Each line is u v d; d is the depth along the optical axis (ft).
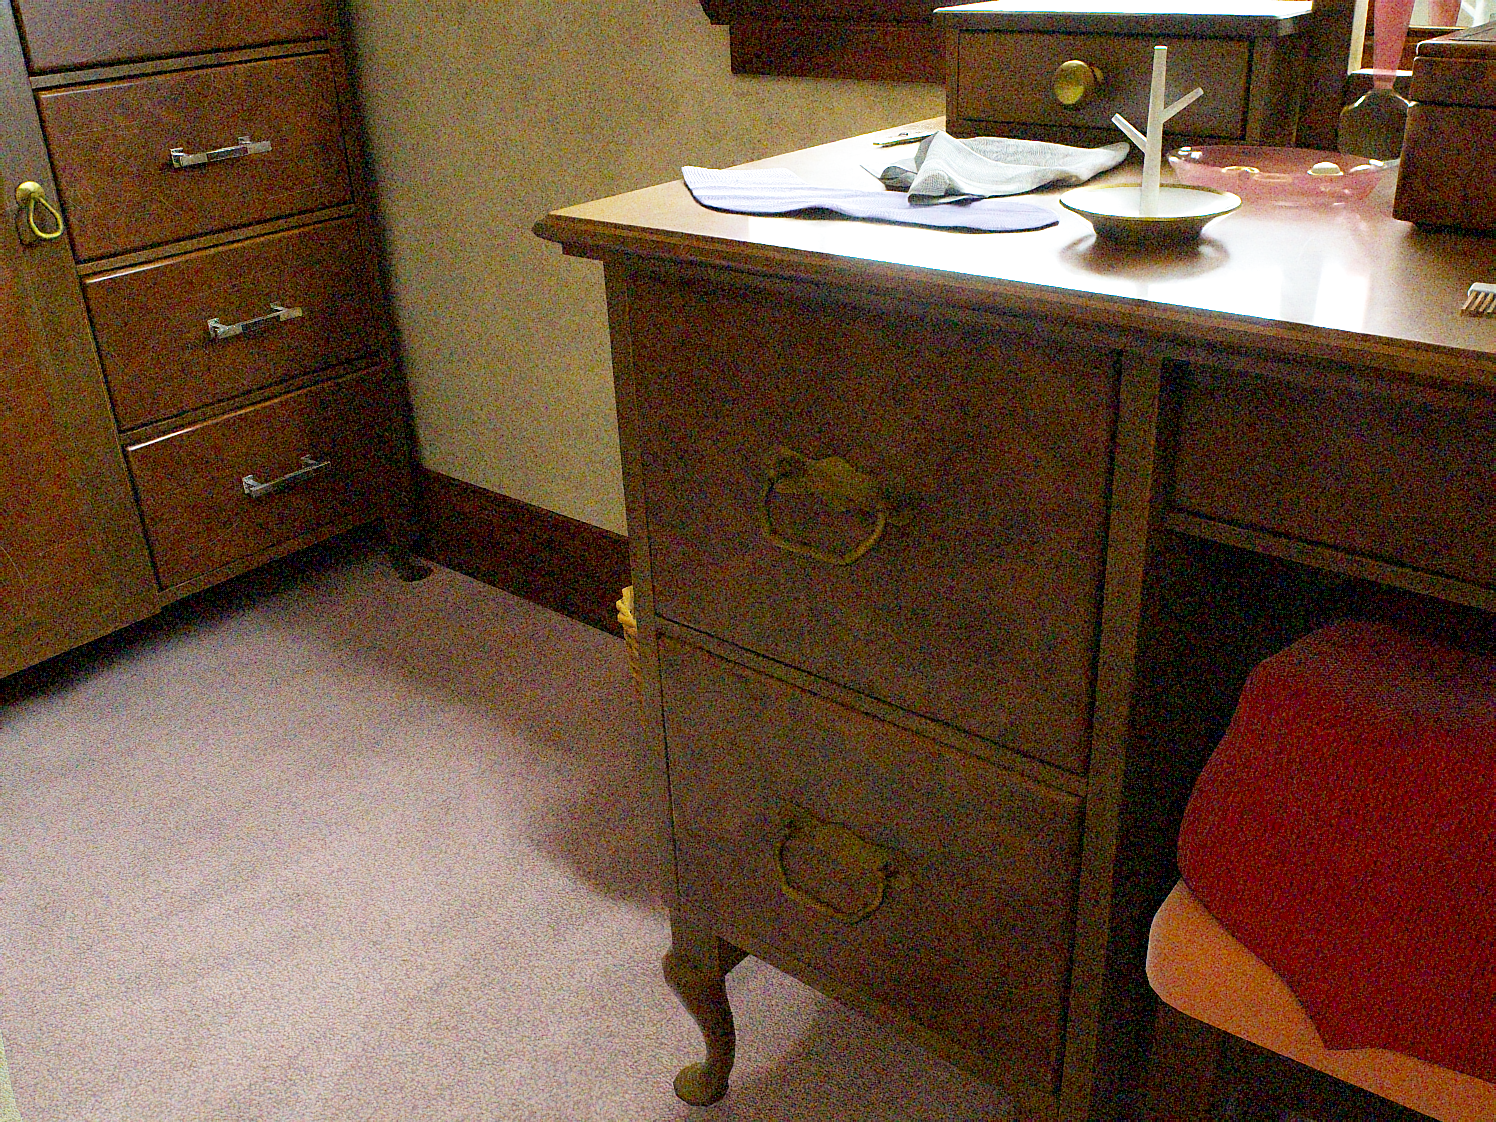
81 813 5.002
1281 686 2.100
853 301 2.205
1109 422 2.078
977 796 2.539
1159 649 2.294
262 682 5.835
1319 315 1.753
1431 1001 1.894
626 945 4.240
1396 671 2.159
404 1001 4.054
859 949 2.941
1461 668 2.189
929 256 2.132
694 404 2.652
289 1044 3.911
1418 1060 1.892
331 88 5.642
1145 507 2.095
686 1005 3.511
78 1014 4.048
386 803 4.986
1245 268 1.987
